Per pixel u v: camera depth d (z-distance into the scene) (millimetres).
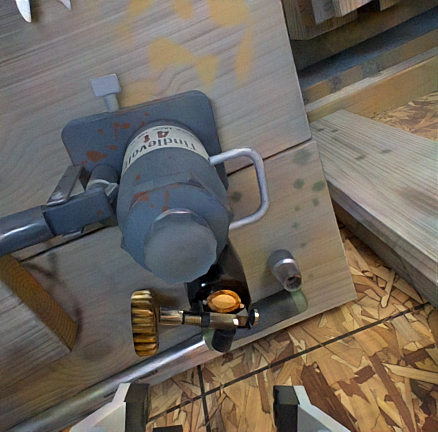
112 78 312
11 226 256
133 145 288
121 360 455
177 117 327
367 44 1166
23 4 288
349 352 448
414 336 440
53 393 456
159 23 316
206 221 213
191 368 509
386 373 415
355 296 478
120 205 228
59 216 268
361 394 406
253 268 435
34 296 375
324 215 421
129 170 240
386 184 603
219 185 234
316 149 387
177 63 330
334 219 426
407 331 447
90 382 460
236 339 443
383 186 601
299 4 1006
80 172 317
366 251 579
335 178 675
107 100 316
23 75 316
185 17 318
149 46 322
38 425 444
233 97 350
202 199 208
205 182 223
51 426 446
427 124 858
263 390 446
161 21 316
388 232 512
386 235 514
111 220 356
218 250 224
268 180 392
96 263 397
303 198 408
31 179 350
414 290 491
